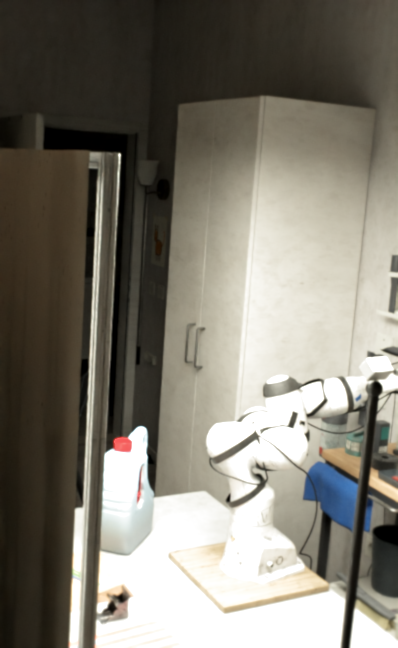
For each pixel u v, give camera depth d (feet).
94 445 3.433
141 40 16.253
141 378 17.293
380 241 10.088
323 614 6.470
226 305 10.228
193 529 7.849
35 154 3.768
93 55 15.901
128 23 16.073
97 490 3.493
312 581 6.866
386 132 9.941
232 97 13.425
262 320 9.983
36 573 4.052
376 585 9.205
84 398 12.693
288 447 6.635
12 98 15.405
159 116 16.138
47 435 3.848
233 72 13.376
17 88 15.408
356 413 10.600
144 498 7.373
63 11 15.491
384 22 9.930
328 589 6.833
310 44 11.363
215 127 10.393
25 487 4.054
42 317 3.812
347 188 10.136
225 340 10.273
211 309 10.604
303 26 11.510
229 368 10.193
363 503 4.361
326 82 11.041
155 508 8.275
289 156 9.691
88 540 3.510
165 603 6.470
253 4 12.747
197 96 14.593
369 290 10.304
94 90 16.046
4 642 4.539
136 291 17.226
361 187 10.223
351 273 10.420
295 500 10.759
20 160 3.990
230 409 10.192
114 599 6.196
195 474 11.145
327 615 6.460
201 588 6.686
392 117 9.835
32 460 3.979
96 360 3.360
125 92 16.323
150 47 16.361
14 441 4.254
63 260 3.433
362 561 10.554
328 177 9.984
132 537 7.208
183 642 5.950
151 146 16.535
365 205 10.304
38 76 15.530
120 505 7.091
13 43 15.216
